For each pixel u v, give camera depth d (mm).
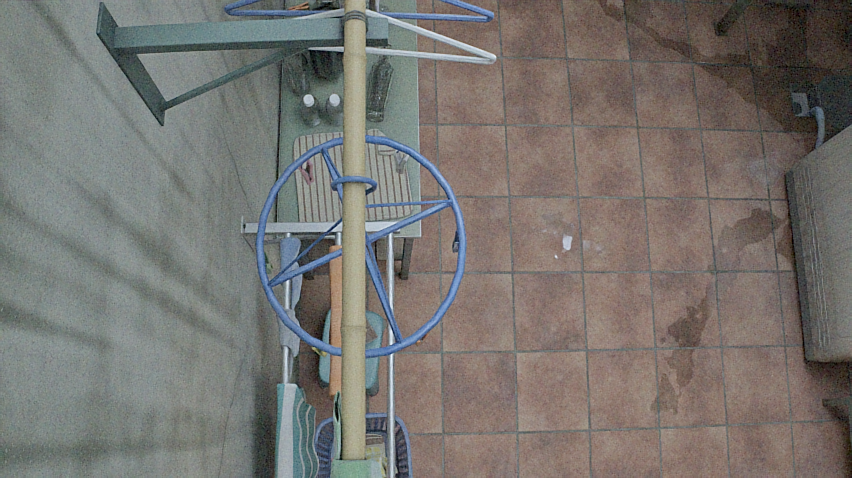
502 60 3091
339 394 844
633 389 2815
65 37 720
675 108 3040
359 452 727
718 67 3078
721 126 3023
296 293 1790
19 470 621
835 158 2545
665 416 2792
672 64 3080
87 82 782
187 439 1203
